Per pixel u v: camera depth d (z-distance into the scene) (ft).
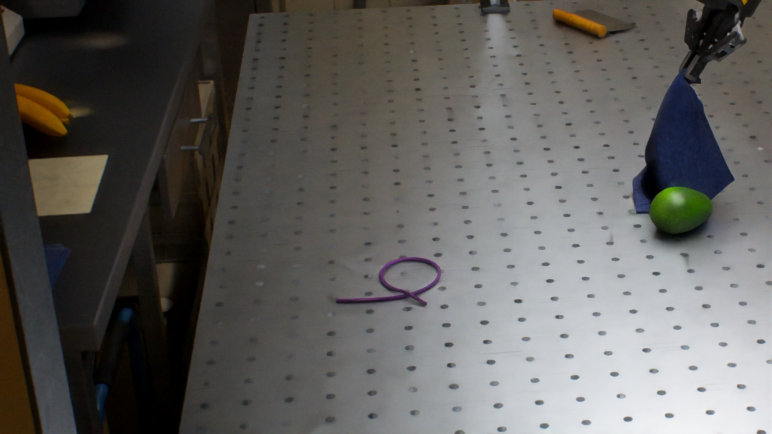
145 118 8.304
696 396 6.181
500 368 6.374
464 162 8.266
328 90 9.224
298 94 9.166
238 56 13.953
